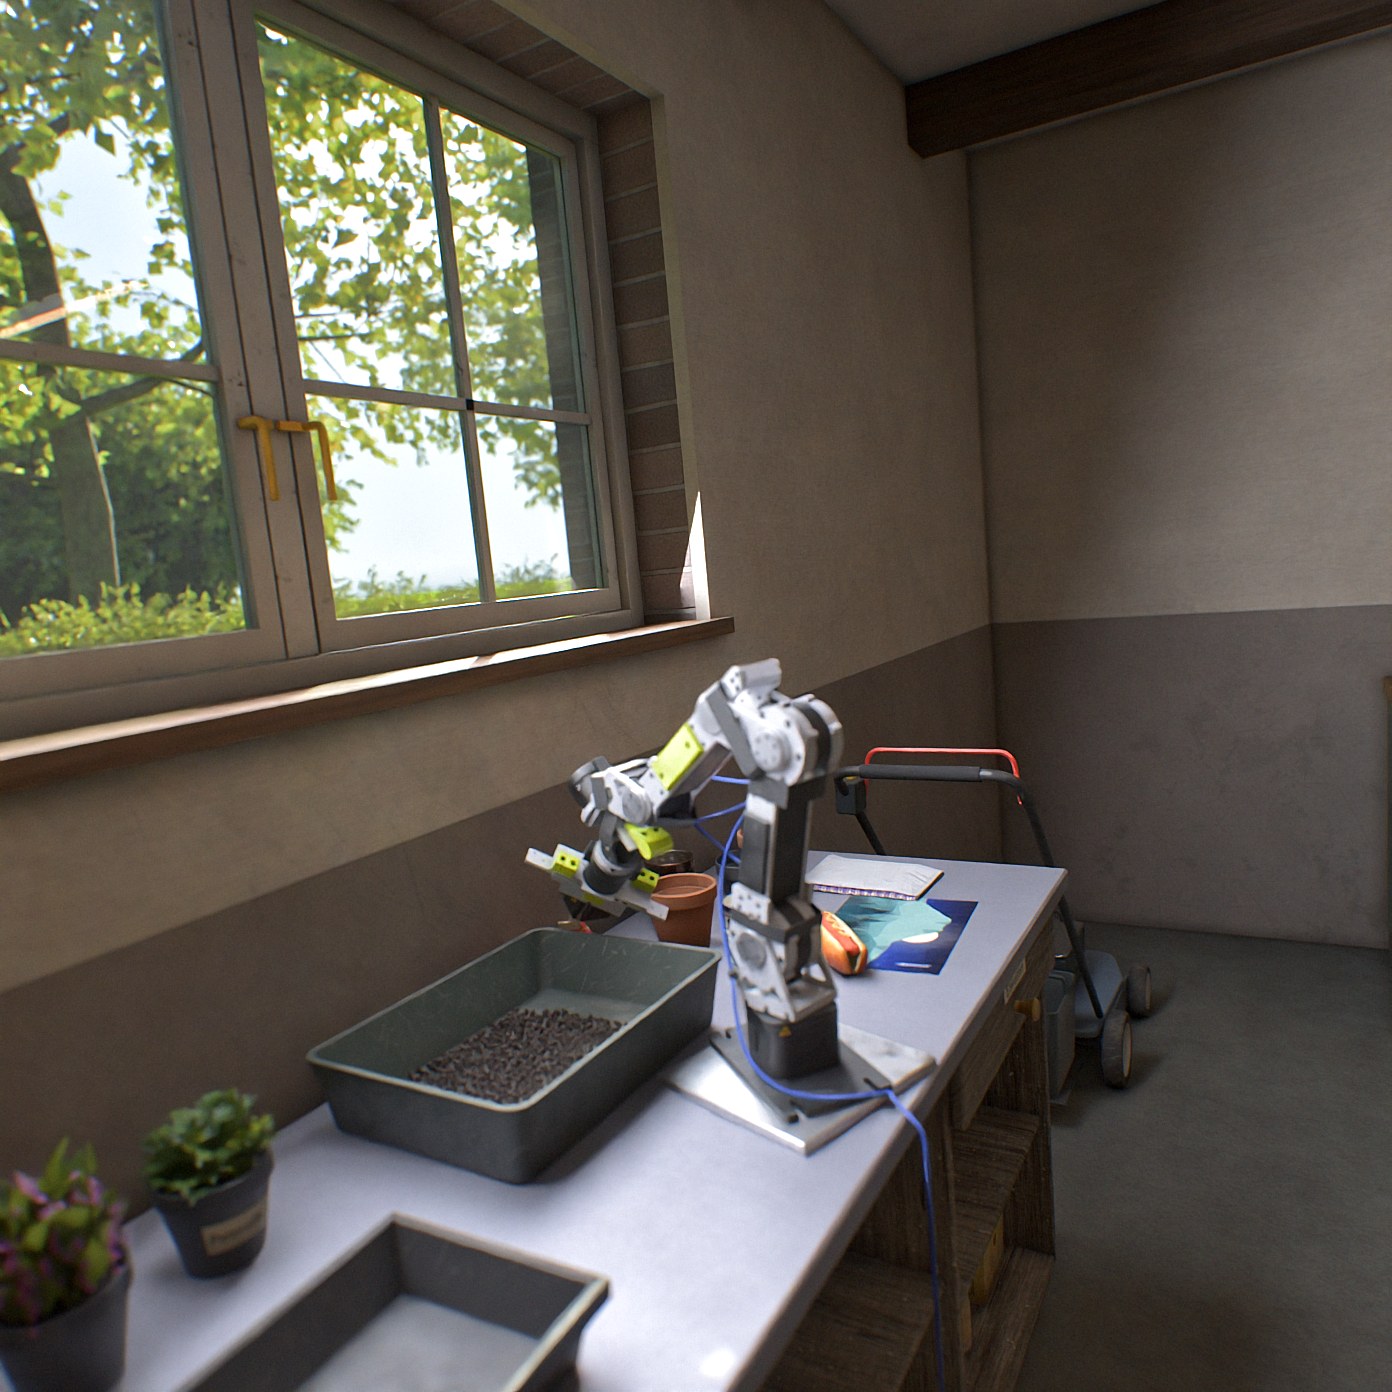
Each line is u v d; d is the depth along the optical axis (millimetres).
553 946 1419
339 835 1205
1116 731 3569
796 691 2295
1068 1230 2090
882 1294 1320
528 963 1406
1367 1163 2215
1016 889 1674
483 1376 745
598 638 1695
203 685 1220
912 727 2968
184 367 1230
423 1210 957
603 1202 944
